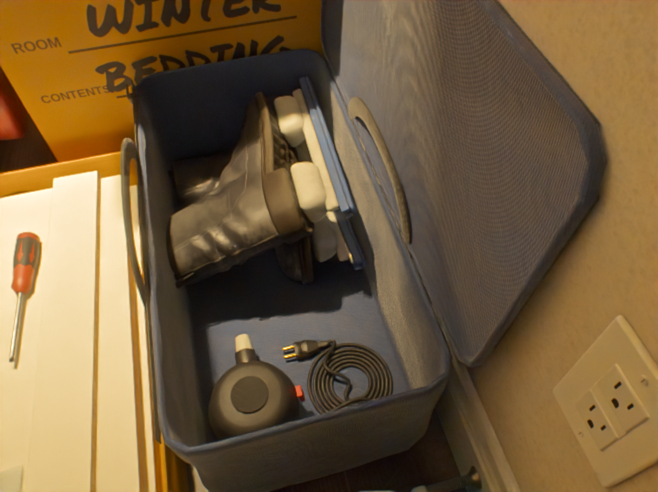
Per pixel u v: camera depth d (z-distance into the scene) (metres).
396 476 0.645
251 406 0.601
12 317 0.693
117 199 0.812
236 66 0.797
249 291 0.797
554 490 0.438
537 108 0.329
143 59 0.764
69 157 0.864
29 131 1.023
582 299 0.340
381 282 0.713
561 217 0.324
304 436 0.515
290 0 0.752
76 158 0.869
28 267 0.715
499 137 0.376
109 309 0.698
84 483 0.556
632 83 0.259
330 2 0.733
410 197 0.563
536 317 0.404
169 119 0.840
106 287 0.719
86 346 0.650
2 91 0.777
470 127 0.414
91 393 0.614
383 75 0.580
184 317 0.713
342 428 0.524
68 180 0.815
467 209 0.442
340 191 0.668
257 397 0.607
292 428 0.469
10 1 0.659
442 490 0.575
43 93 0.765
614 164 0.284
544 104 0.322
